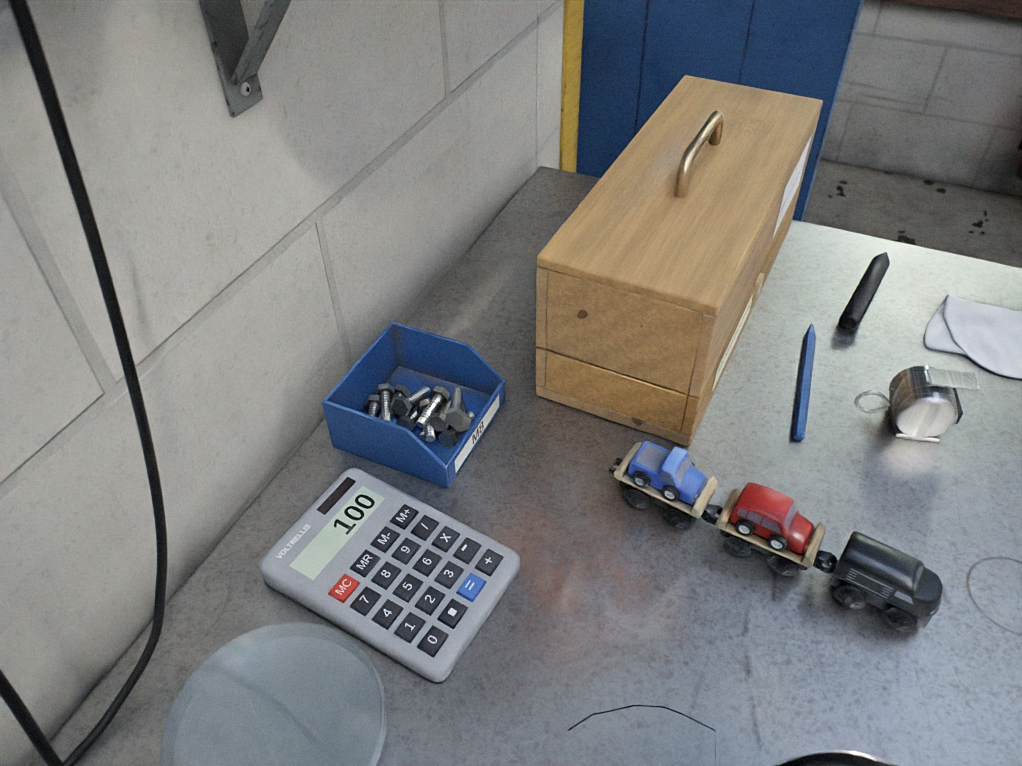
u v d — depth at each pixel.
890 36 2.304
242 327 0.540
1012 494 0.580
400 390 0.642
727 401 0.651
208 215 0.481
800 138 0.678
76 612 0.475
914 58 2.314
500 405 0.647
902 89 2.380
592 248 0.569
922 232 2.310
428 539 0.541
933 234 2.302
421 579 0.520
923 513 0.569
